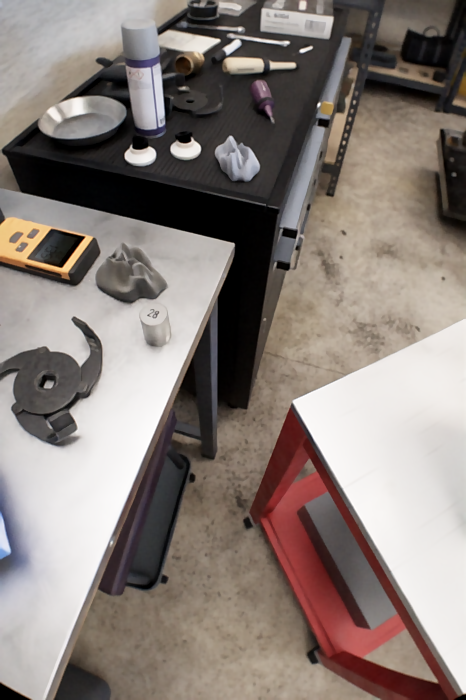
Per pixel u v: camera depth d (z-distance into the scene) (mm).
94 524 306
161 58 807
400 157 2231
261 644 869
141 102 608
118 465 337
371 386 445
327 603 765
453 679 268
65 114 680
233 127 696
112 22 880
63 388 365
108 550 303
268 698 789
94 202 653
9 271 467
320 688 805
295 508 887
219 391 1083
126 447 347
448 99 2565
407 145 2321
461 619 301
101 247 499
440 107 2612
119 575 626
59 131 655
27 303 439
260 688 804
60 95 787
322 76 836
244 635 880
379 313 1524
